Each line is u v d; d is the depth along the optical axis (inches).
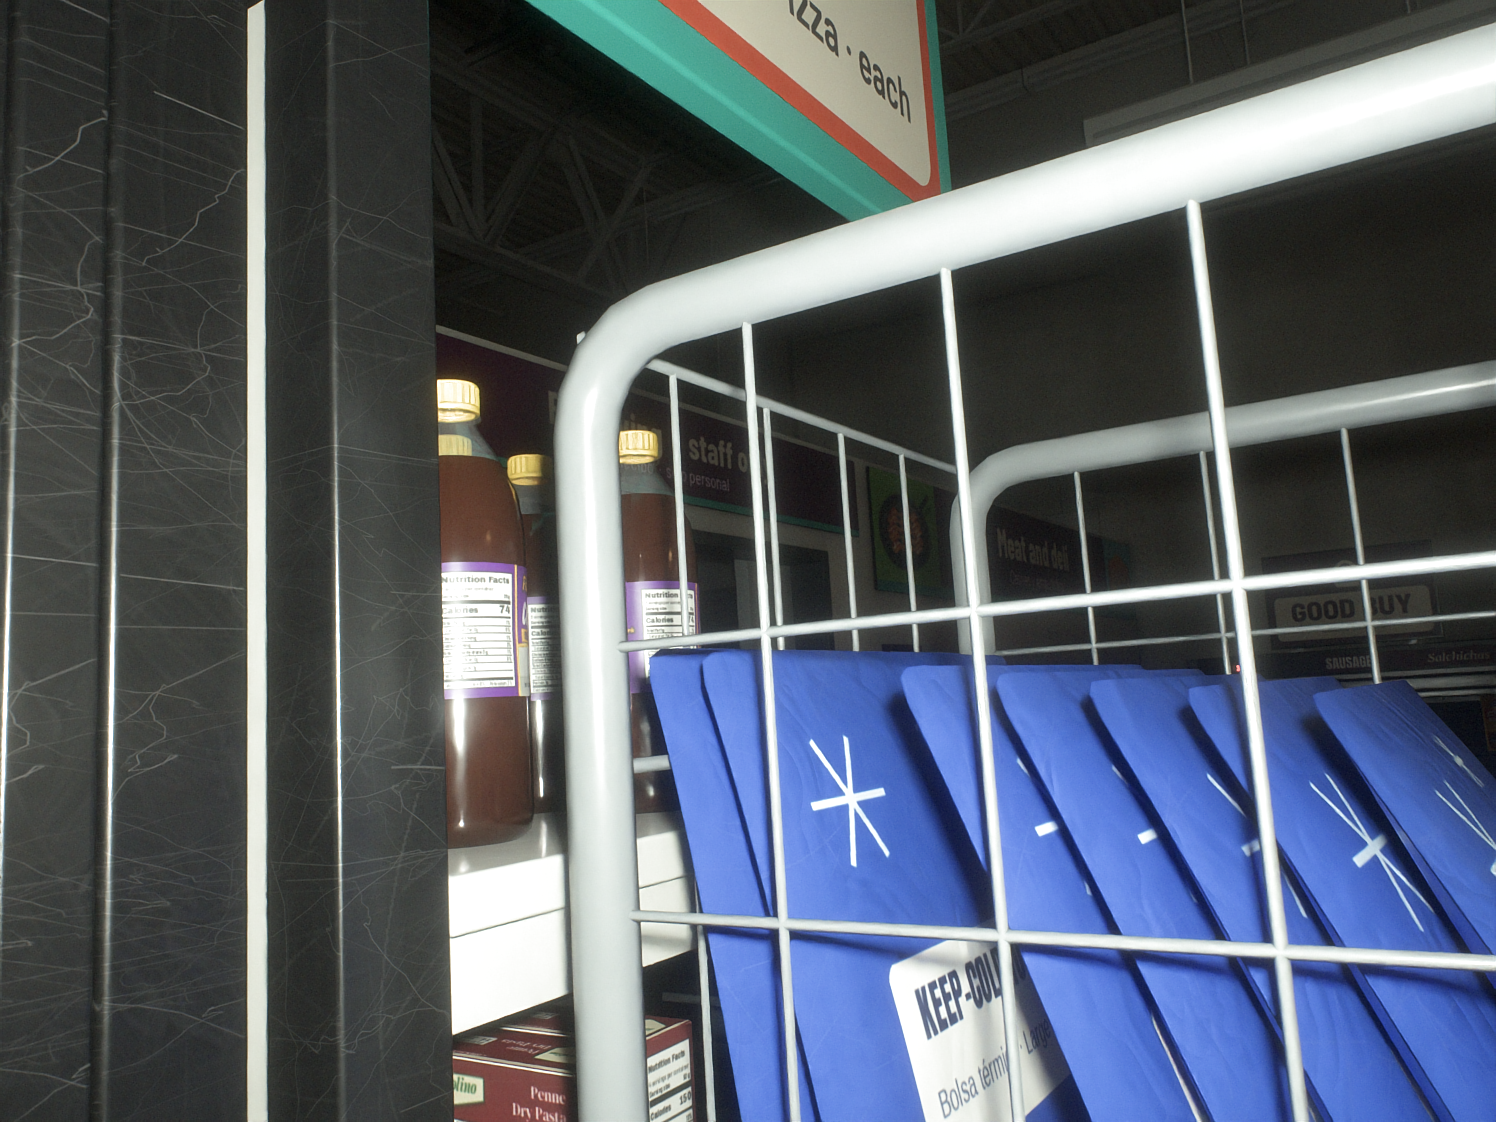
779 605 21.32
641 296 16.42
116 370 13.94
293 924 15.66
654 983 235.02
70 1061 11.58
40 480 12.04
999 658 27.28
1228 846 14.09
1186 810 13.94
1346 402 24.72
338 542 15.92
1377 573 11.44
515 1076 22.24
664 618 26.06
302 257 16.80
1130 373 252.86
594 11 22.45
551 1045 23.32
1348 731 13.07
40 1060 11.35
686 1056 24.42
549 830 23.00
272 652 16.41
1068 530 213.23
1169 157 12.49
